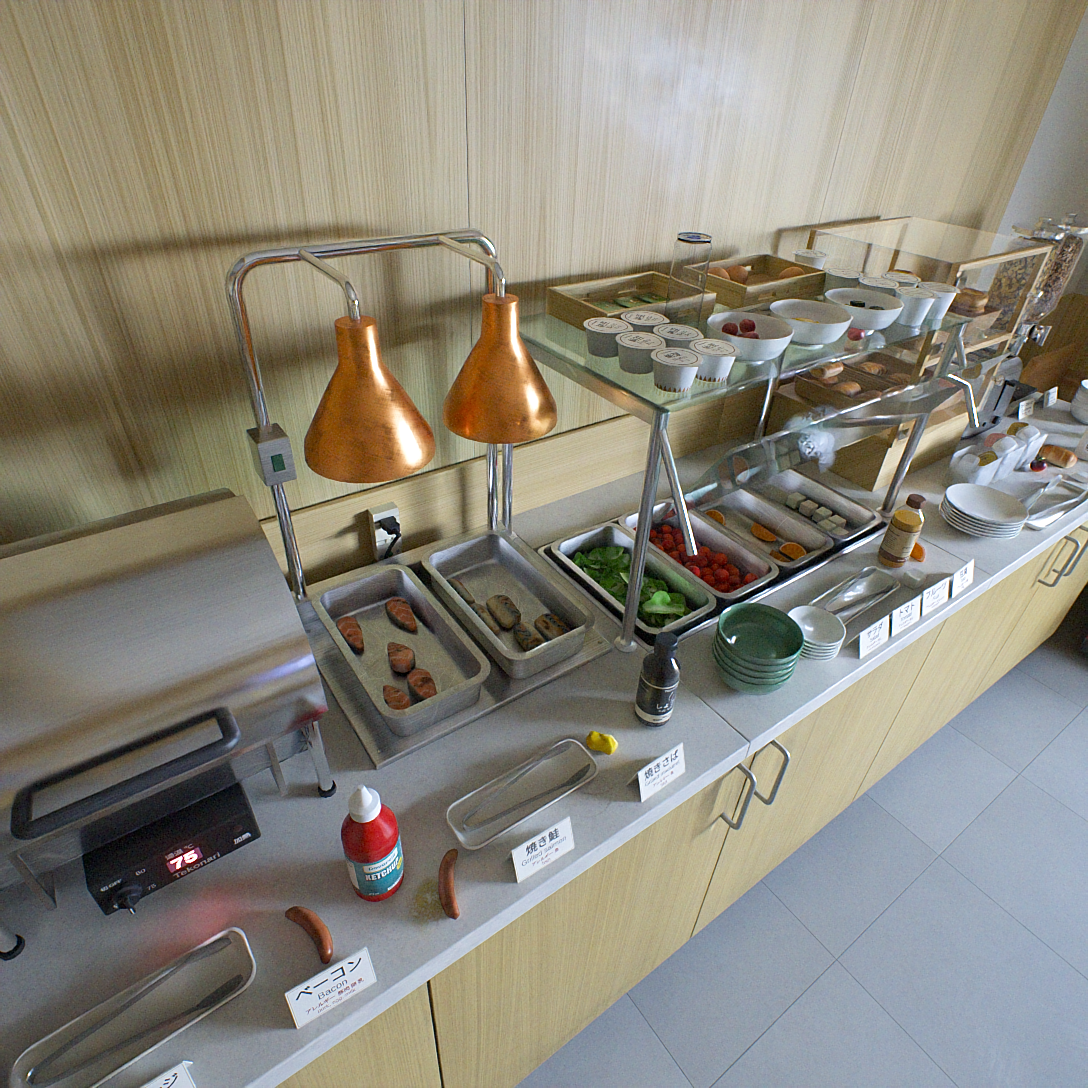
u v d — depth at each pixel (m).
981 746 2.096
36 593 0.661
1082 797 1.962
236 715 0.718
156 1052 0.675
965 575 1.330
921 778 1.992
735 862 1.398
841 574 1.360
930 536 1.484
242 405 1.045
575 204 1.210
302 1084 0.767
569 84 1.093
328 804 0.903
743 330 1.068
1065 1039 1.465
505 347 0.902
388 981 0.735
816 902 1.683
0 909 0.779
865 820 1.873
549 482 1.495
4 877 0.690
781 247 1.588
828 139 1.500
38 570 0.678
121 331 0.903
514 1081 1.255
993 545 1.466
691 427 1.695
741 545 1.399
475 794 0.913
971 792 1.960
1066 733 2.151
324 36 0.872
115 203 0.833
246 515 0.773
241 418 1.054
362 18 0.886
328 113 0.917
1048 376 2.613
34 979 0.723
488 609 1.211
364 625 1.164
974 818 1.892
